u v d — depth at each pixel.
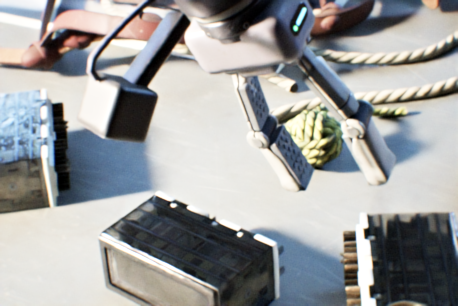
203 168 0.814
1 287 0.717
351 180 0.791
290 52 0.532
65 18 0.901
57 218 0.775
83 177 0.814
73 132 0.866
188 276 0.651
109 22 0.866
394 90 0.871
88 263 0.732
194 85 0.914
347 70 0.919
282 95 0.893
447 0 1.013
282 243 0.737
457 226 0.676
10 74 0.949
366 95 0.868
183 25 0.515
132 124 0.495
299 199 0.776
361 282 0.648
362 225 0.680
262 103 0.593
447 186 0.778
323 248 0.730
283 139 0.603
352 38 0.964
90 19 0.878
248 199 0.779
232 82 0.915
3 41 1.000
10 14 1.041
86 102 0.498
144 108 0.496
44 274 0.725
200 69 0.936
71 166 0.827
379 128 0.844
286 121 0.860
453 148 0.816
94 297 0.703
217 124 0.863
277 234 0.745
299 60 0.544
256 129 0.593
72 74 0.942
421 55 0.918
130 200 0.787
